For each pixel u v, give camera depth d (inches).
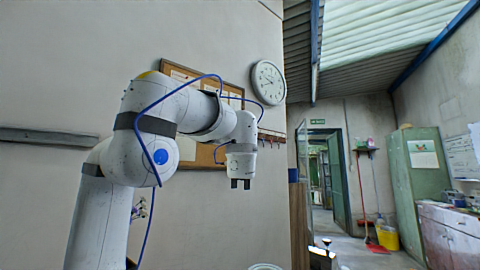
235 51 41.04
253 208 37.02
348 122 146.76
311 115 153.00
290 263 41.04
